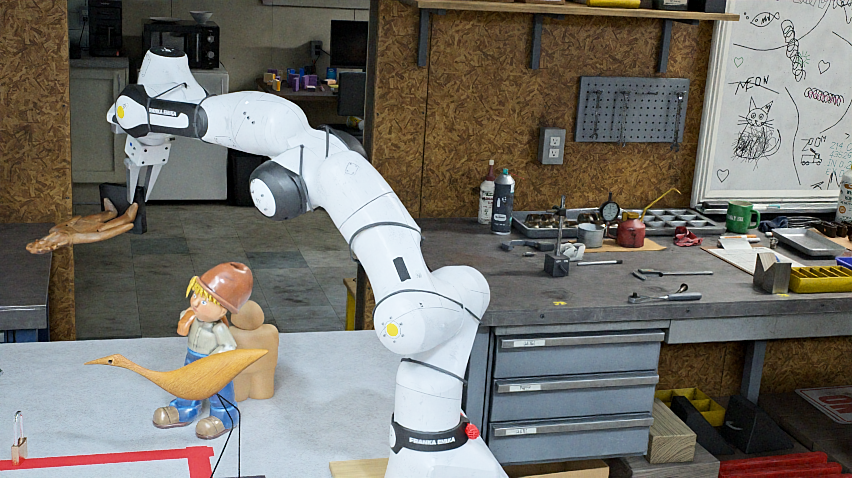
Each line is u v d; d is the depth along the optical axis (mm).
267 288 5699
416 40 3537
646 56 3770
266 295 5595
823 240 3654
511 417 3005
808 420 4052
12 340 2749
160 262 6000
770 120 3915
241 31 7510
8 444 2020
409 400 1823
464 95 3632
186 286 5651
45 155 3327
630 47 3744
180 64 2171
